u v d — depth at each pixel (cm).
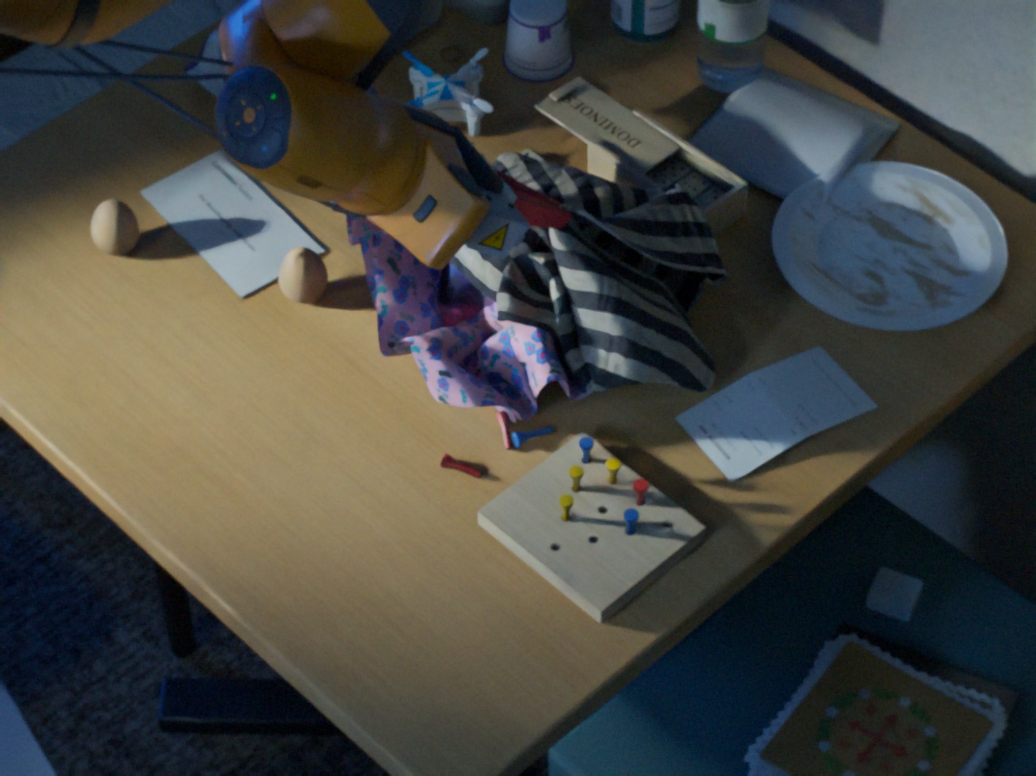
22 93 244.8
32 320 207.2
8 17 153.7
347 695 181.7
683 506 193.2
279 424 199.2
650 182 211.7
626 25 227.5
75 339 205.7
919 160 219.1
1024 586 254.2
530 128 222.2
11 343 205.5
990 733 206.5
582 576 186.8
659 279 206.8
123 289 209.4
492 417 199.5
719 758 208.2
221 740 266.7
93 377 202.8
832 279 208.4
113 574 281.8
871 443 197.3
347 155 170.2
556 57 225.2
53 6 154.3
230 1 252.1
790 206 212.6
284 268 205.0
